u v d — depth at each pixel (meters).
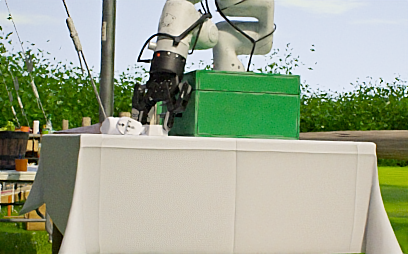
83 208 1.461
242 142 1.537
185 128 1.697
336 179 1.596
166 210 1.498
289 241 1.568
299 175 1.572
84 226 1.464
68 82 32.093
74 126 27.881
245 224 1.541
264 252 1.553
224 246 1.530
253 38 2.086
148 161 1.486
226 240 1.531
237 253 1.537
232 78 1.643
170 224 1.501
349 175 1.605
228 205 1.531
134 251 1.488
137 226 1.487
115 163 1.471
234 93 1.644
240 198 1.537
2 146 4.225
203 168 1.516
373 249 1.592
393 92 31.222
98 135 1.461
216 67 2.105
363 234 1.625
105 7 3.316
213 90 1.632
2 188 9.428
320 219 1.588
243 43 2.091
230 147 1.530
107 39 3.312
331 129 30.475
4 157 4.243
